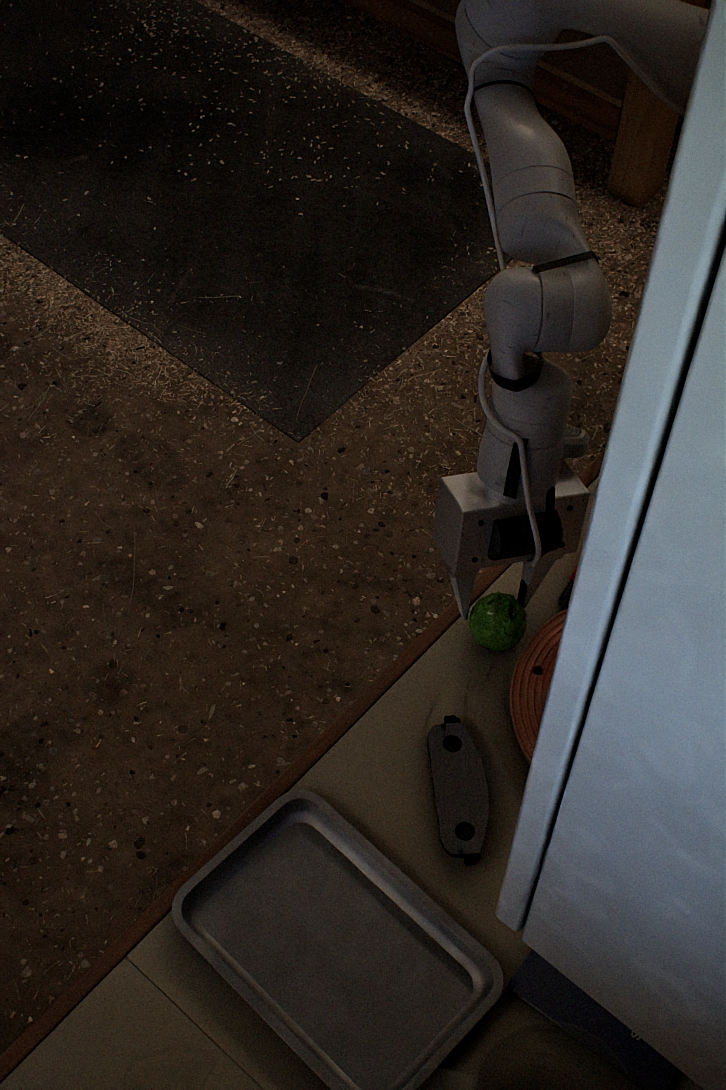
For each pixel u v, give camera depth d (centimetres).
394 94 322.8
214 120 317.3
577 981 69.5
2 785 221.4
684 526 39.5
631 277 287.0
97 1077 113.6
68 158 310.0
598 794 54.3
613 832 55.6
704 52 28.8
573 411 265.8
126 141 313.3
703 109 29.7
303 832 125.6
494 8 121.5
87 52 332.6
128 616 239.7
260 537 249.4
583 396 268.0
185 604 241.1
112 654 235.3
